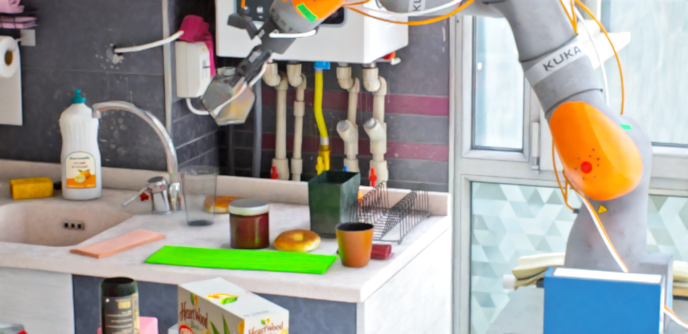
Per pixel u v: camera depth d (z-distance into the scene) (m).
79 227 3.660
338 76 3.766
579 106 3.202
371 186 3.830
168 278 3.161
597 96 3.220
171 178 3.613
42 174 3.908
